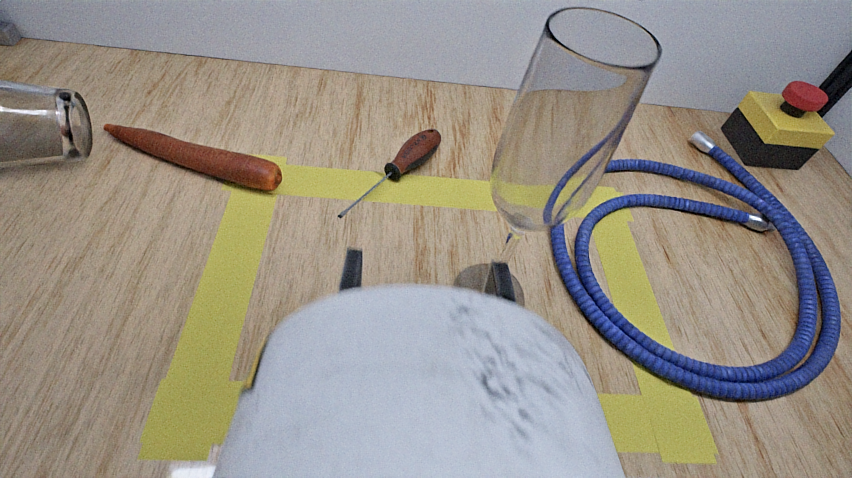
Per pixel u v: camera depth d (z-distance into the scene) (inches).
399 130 19.09
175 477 10.41
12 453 10.30
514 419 2.81
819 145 19.72
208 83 19.43
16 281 12.85
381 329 3.24
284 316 13.21
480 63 20.98
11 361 11.51
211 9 18.94
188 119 17.88
